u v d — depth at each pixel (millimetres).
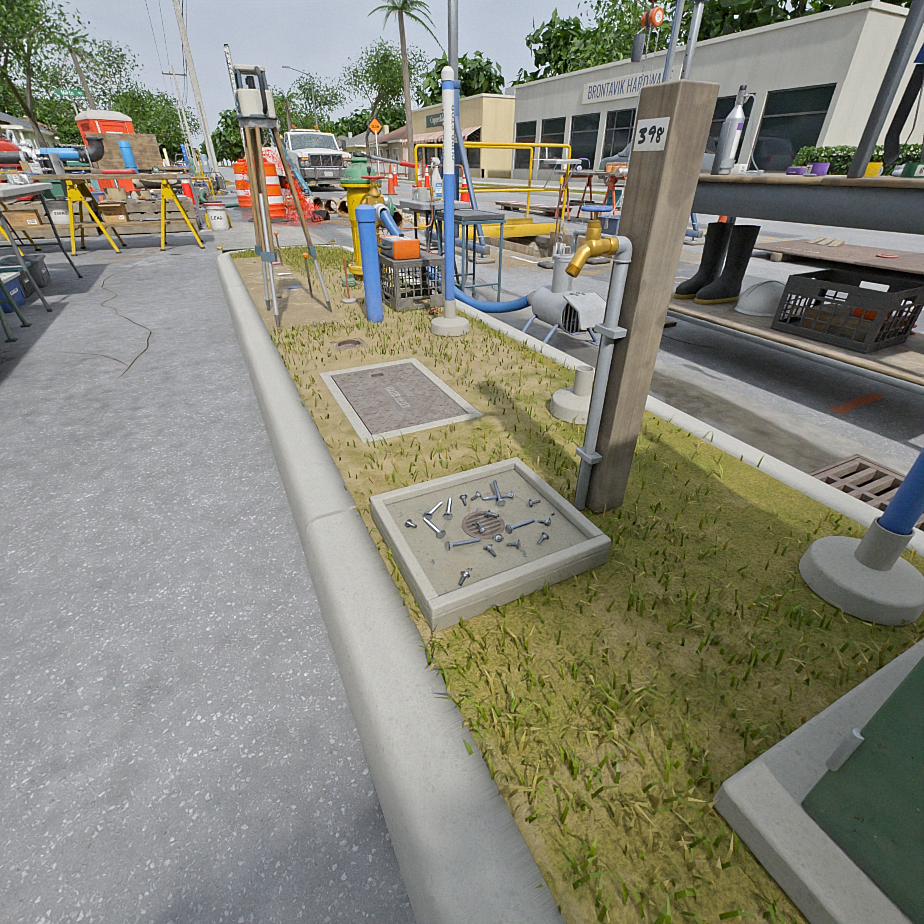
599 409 1050
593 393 1042
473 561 980
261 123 2207
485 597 901
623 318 949
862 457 1711
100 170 5476
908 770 469
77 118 14286
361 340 2375
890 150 1673
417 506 1138
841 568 947
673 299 2693
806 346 1996
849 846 545
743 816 596
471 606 893
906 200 1603
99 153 5447
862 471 1636
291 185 2412
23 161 5199
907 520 869
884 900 519
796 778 622
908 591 899
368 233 2397
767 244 5548
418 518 1099
